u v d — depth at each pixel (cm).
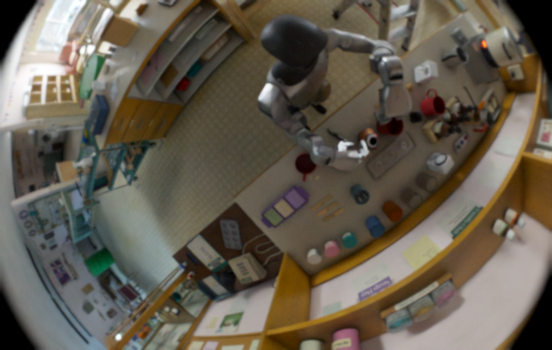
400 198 65.8
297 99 50.5
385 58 27.4
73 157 286.9
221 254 115.3
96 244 359.0
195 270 128.1
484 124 38.1
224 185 184.8
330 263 80.8
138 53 75.5
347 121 64.0
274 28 25.2
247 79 152.6
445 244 39.3
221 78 157.2
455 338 12.0
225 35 124.6
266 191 78.5
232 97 160.0
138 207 232.8
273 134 160.8
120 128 106.5
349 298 55.7
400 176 63.7
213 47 129.6
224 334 78.7
